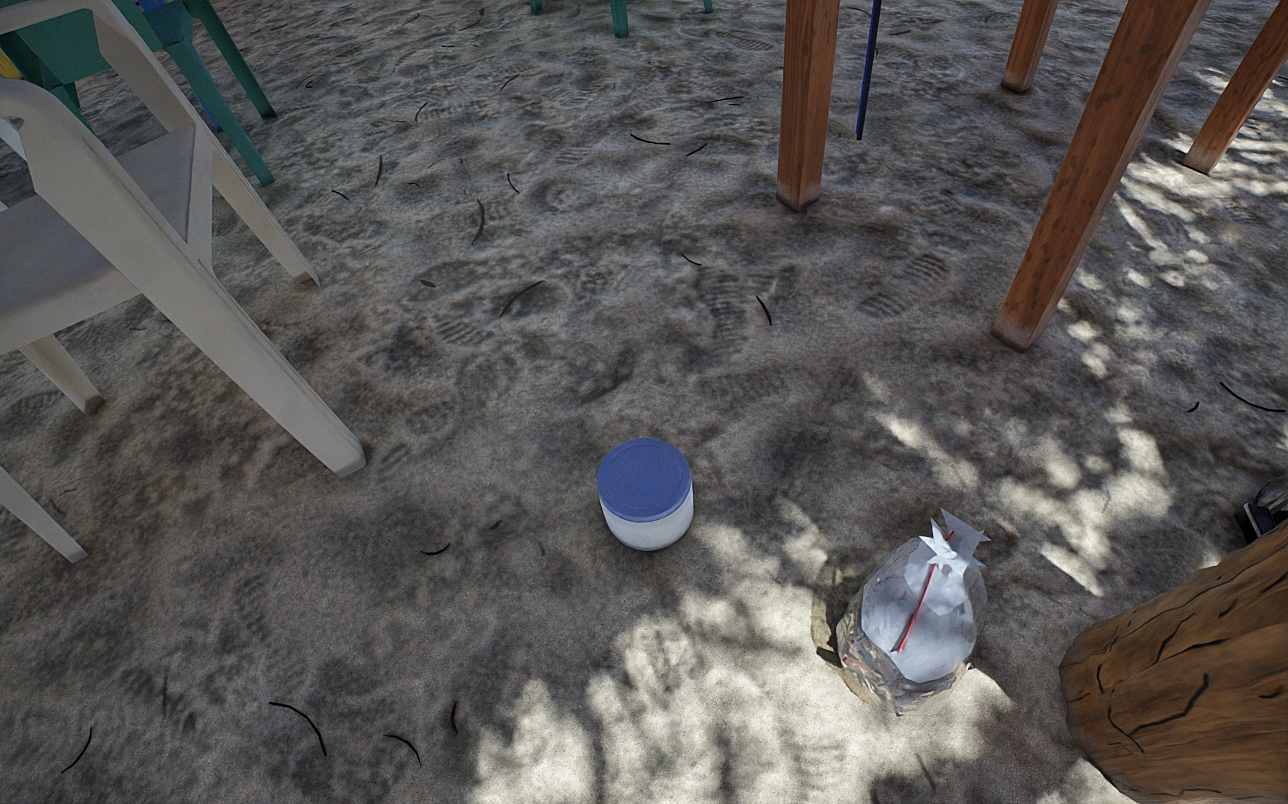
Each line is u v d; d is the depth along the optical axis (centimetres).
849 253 119.3
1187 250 113.4
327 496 93.5
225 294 72.0
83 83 251.5
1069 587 72.4
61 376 103.3
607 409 99.5
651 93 169.9
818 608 76.6
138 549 89.6
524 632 78.2
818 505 85.8
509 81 184.3
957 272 113.4
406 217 140.7
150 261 61.6
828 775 64.2
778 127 152.2
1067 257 83.0
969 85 164.0
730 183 137.7
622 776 66.5
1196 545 75.3
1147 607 54.2
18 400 114.3
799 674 72.1
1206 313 102.4
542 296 118.2
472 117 171.6
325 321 120.3
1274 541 39.3
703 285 116.6
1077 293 107.6
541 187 142.9
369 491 93.6
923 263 115.7
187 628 80.3
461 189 146.1
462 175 150.4
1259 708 37.3
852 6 208.0
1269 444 83.7
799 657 73.4
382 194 148.3
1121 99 65.6
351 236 138.2
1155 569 73.8
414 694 73.5
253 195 106.0
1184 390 91.7
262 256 137.6
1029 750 61.7
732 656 74.0
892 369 99.7
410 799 65.6
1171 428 87.5
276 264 134.3
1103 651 58.3
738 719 69.5
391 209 143.6
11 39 138.3
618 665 74.7
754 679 72.2
